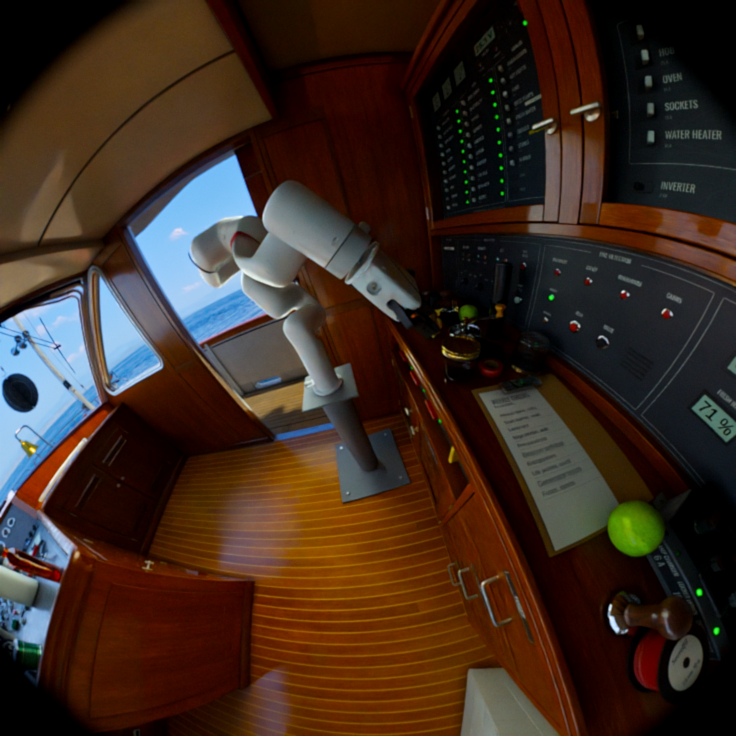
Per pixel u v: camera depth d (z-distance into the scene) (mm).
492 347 410
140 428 1129
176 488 1261
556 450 229
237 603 540
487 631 241
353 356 1113
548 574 122
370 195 605
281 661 381
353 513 979
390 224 692
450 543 571
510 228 314
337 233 186
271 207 152
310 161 485
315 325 570
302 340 547
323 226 177
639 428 168
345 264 213
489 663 286
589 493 164
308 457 1348
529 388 332
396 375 1120
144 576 273
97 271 445
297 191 151
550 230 227
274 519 1005
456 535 466
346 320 963
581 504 159
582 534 133
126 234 433
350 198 604
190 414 1210
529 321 410
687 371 87
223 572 733
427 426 628
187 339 853
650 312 129
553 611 89
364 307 932
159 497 1099
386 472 1132
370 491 1056
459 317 598
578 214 164
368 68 246
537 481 207
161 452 1279
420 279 870
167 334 797
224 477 1311
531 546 154
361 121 402
